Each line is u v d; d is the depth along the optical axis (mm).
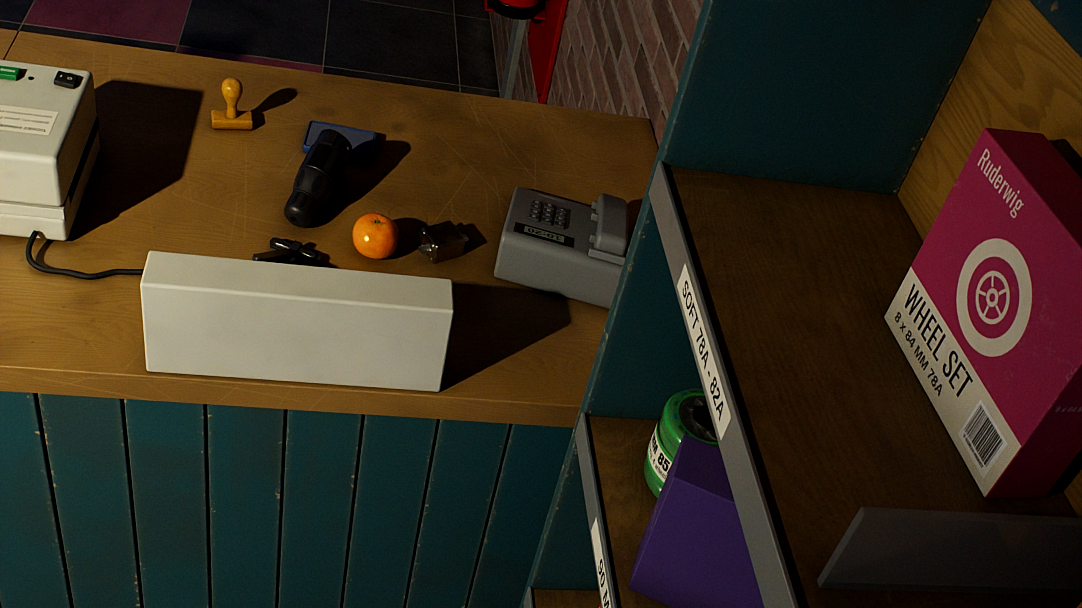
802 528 661
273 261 1285
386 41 3749
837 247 903
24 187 1242
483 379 1300
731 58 873
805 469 700
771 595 641
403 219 1493
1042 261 671
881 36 876
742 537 900
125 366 1187
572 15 2579
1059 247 656
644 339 1077
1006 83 841
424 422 1344
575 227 1488
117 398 1201
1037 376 672
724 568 930
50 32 3314
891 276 889
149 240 1344
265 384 1215
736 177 948
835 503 683
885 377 789
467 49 3840
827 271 873
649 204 963
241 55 3468
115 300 1256
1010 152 711
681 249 852
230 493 1389
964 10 870
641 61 1942
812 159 952
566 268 1414
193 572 1490
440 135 1669
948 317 762
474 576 1590
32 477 1323
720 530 904
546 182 1641
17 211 1262
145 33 3433
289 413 1304
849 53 883
